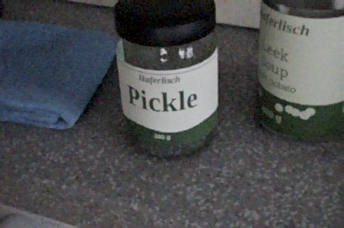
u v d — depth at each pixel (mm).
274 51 425
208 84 419
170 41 385
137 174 431
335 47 408
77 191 421
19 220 544
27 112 486
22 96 483
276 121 454
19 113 485
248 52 575
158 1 412
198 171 431
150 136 431
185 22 383
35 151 460
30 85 502
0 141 472
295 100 434
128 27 389
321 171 425
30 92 488
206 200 405
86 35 558
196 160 442
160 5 406
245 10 602
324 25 397
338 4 457
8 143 470
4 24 584
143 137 435
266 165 433
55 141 469
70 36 564
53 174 436
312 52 409
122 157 449
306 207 396
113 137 470
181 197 409
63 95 488
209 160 441
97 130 479
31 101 477
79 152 456
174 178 426
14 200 457
